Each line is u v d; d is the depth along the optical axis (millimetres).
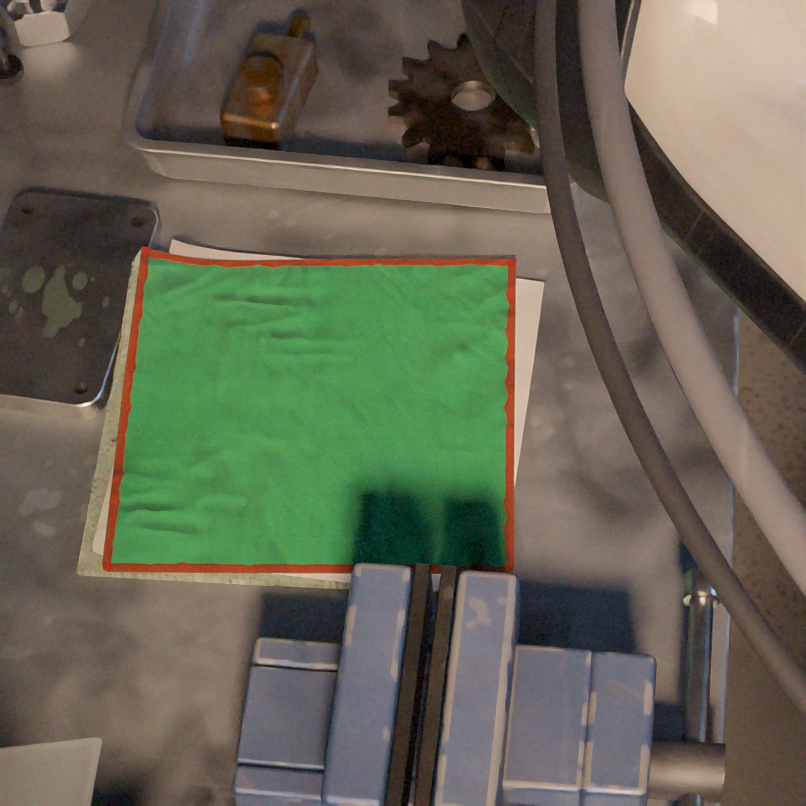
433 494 892
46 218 979
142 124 990
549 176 271
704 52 417
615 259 962
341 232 979
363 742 735
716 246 406
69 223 976
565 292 954
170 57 1023
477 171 951
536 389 926
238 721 845
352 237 977
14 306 951
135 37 1056
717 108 413
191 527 889
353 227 981
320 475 900
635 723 754
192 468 906
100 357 933
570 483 898
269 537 885
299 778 771
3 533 899
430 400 918
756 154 403
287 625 868
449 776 726
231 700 850
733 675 1819
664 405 917
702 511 887
